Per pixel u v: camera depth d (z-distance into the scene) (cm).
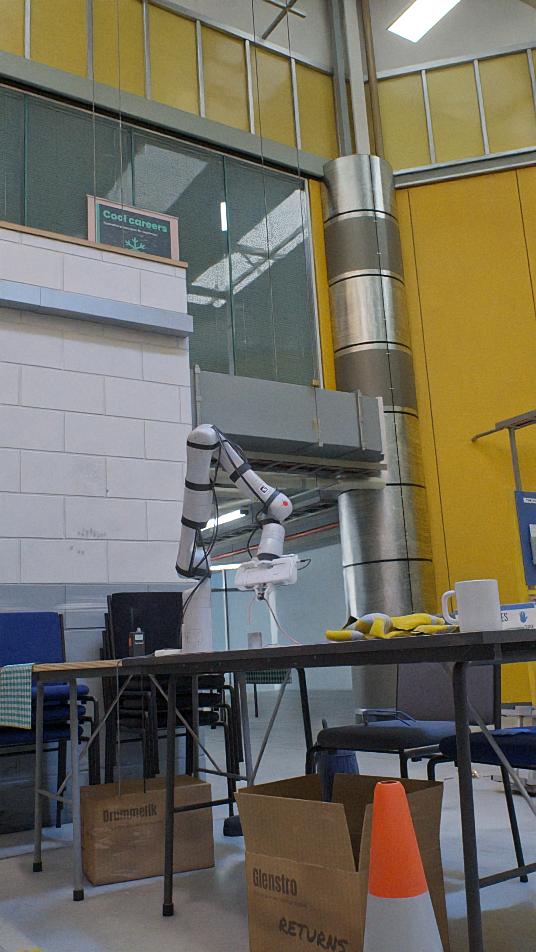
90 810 283.8
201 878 275.3
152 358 465.8
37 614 387.6
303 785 224.6
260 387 682.1
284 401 692.5
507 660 165.6
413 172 937.8
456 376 886.3
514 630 147.0
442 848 295.5
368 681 789.8
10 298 417.2
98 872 274.3
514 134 928.4
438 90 959.5
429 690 277.3
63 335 439.8
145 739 362.6
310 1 975.7
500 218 910.2
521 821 331.5
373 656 174.7
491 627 154.5
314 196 904.7
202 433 249.0
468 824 150.9
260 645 231.6
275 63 922.0
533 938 200.6
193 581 450.0
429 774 218.6
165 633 411.9
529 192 908.8
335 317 872.3
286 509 251.9
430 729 242.2
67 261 450.1
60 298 432.1
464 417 875.8
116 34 812.5
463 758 153.7
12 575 398.4
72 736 270.4
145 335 466.6
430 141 944.2
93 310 441.0
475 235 912.6
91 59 784.9
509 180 916.5
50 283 441.8
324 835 185.3
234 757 375.7
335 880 183.0
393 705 773.4
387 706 775.0
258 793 214.1
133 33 824.0
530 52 938.8
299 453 719.0
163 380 466.6
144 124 800.9
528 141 923.2
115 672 281.1
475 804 372.6
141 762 413.3
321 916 184.8
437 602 844.8
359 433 729.8
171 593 422.9
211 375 658.6
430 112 956.2
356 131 939.7
